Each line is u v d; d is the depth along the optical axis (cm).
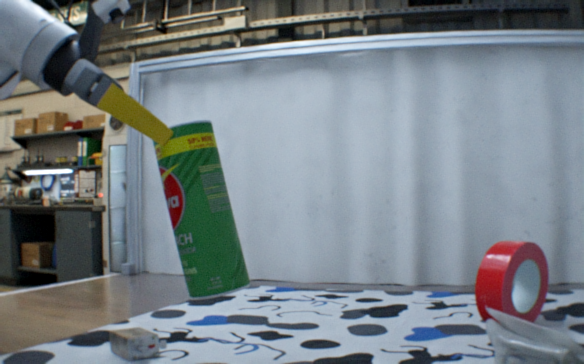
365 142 125.9
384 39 120.3
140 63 141.3
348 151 128.1
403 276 121.8
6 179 604.8
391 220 124.0
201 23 560.9
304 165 129.2
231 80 137.6
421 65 122.2
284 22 496.2
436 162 121.4
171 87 142.4
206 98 139.3
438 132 121.5
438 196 121.2
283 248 131.2
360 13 472.9
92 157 543.2
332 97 128.8
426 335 74.0
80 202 507.4
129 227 140.8
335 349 68.7
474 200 117.9
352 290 115.3
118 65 578.8
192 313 91.2
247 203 134.0
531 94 113.5
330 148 128.4
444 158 120.9
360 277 125.3
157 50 580.9
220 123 138.9
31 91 615.5
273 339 74.3
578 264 108.9
